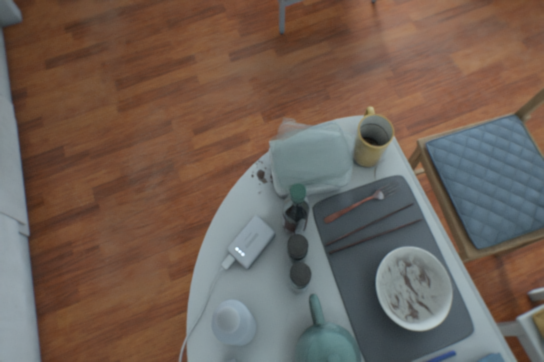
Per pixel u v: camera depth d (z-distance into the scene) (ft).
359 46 6.401
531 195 3.685
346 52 6.357
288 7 6.745
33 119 5.939
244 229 2.613
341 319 2.452
